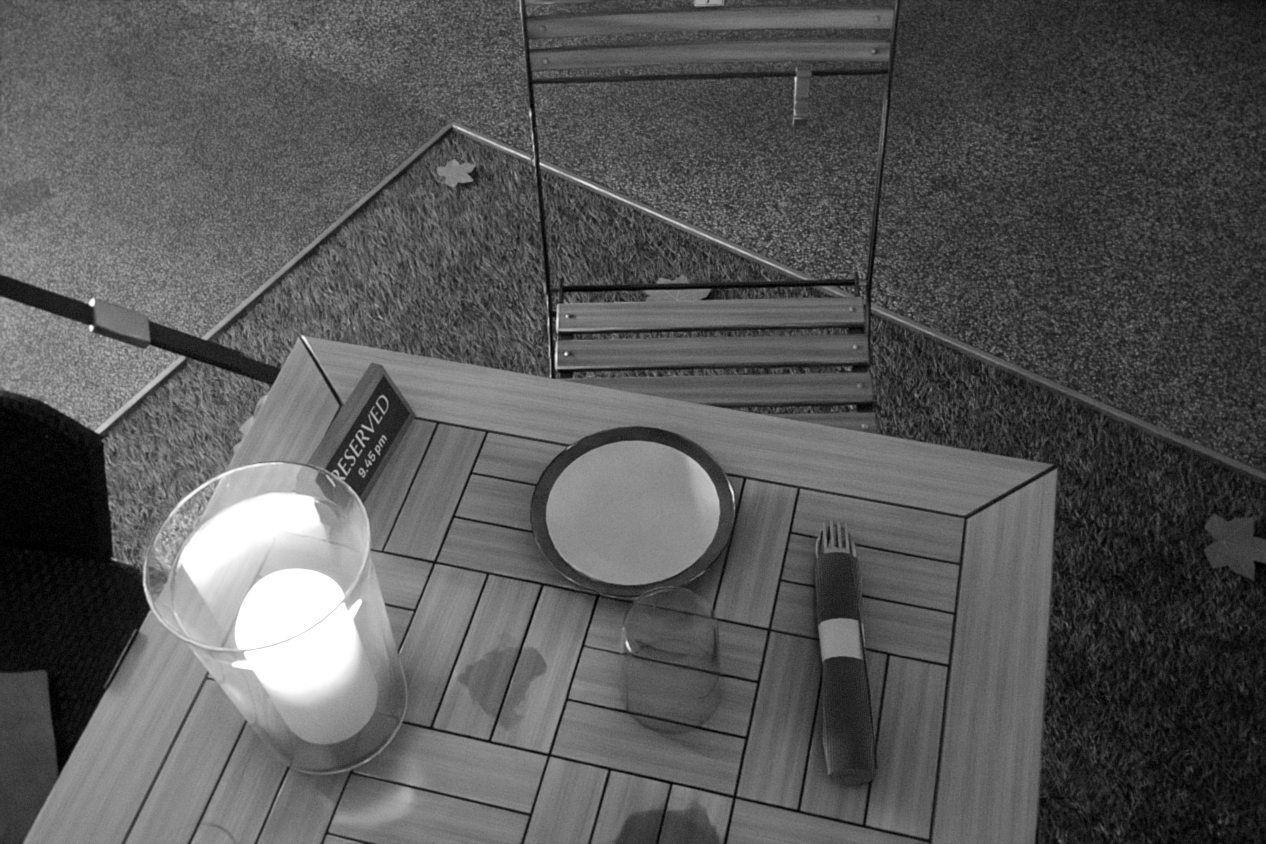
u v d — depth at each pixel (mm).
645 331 1551
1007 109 2521
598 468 1089
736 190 2404
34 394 2153
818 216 2352
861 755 904
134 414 2116
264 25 2783
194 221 2404
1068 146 2447
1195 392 2069
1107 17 2694
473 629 1008
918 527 1052
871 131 2495
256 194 2444
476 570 1043
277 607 879
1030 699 955
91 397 2144
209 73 2684
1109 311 2183
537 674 982
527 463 1107
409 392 1161
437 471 1105
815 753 935
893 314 2193
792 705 959
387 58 2694
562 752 943
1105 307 2189
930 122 2505
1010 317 2183
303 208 2415
